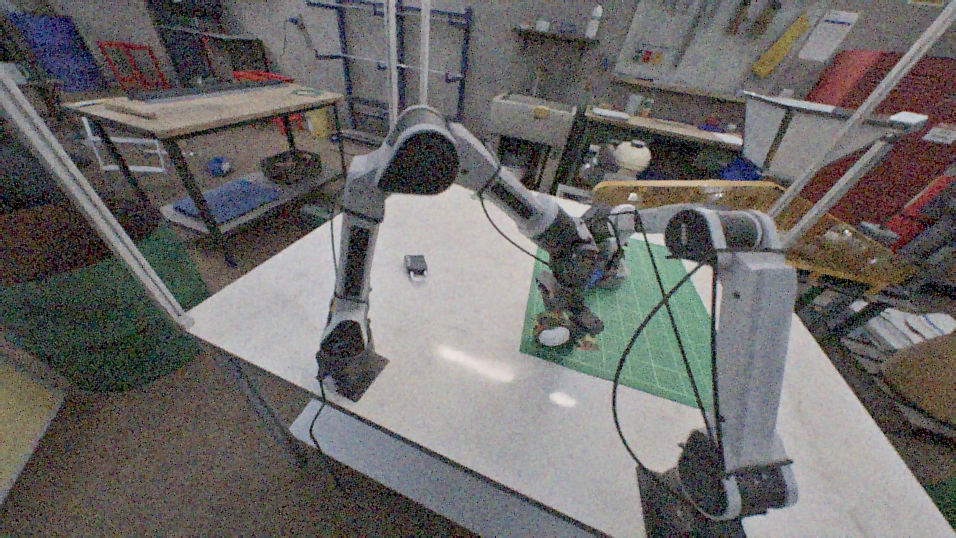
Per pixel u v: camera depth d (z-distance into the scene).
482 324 0.622
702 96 2.674
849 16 2.142
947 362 1.342
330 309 0.428
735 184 1.203
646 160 1.337
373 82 3.626
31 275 1.171
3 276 1.091
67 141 2.947
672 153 3.002
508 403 0.495
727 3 2.289
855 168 0.686
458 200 1.058
